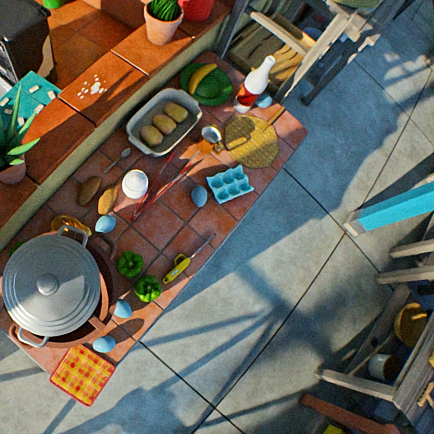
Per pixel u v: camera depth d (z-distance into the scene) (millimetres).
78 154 1017
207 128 1034
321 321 1868
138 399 1855
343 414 1421
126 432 1847
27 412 1853
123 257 989
